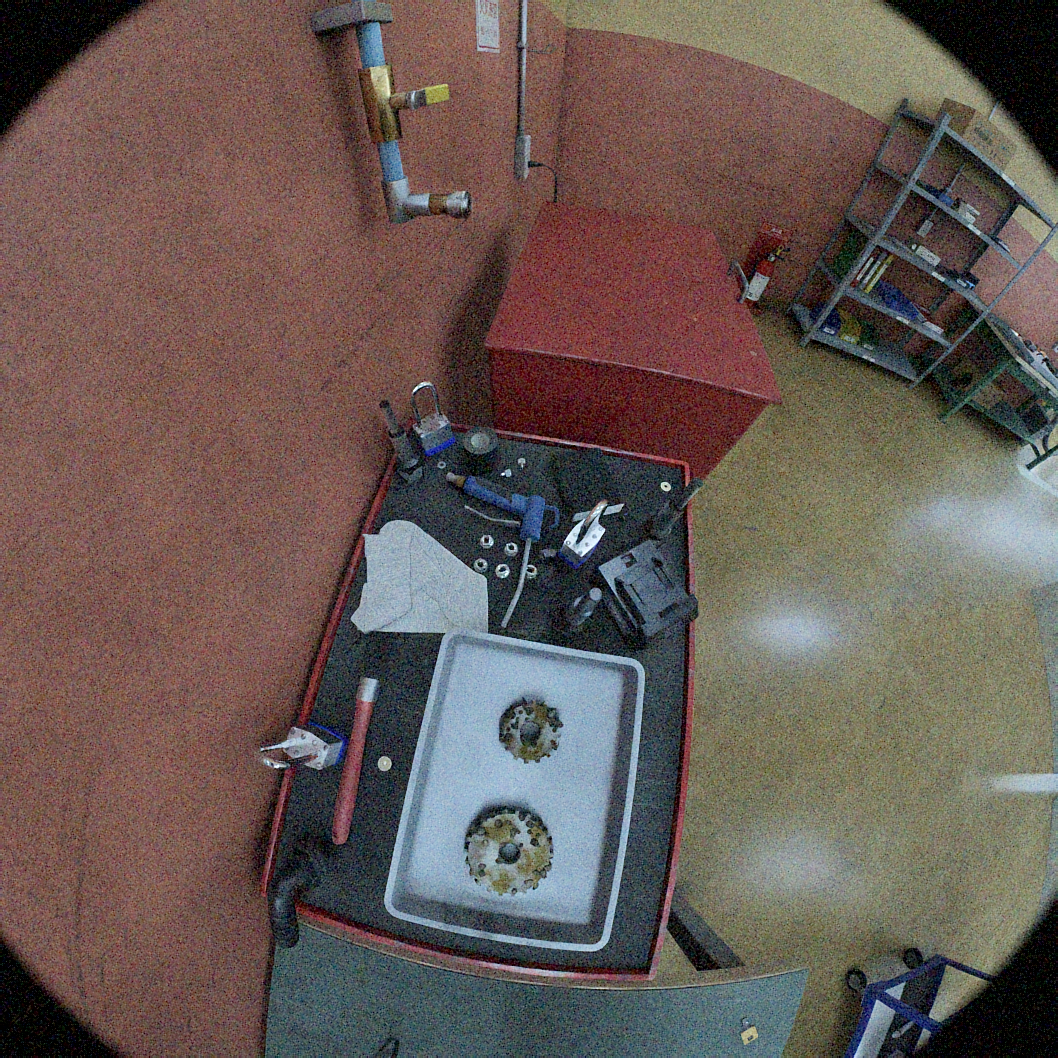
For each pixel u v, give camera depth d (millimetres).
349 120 225
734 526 1429
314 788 329
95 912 99
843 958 664
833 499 1507
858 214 1414
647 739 360
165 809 181
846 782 978
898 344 2045
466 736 359
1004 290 1024
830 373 1951
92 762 131
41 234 67
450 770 343
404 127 306
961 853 749
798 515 1461
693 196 1717
